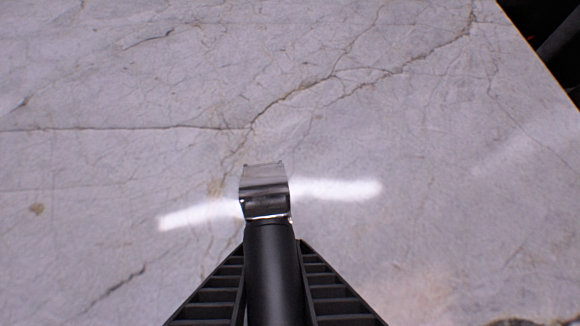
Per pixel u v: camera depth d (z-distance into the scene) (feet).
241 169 0.703
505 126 0.780
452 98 0.818
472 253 0.627
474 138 0.760
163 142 0.730
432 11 0.987
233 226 0.640
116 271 0.592
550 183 0.707
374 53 0.889
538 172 0.719
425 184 0.697
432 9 0.992
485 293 0.591
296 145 0.736
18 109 0.765
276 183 0.511
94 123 0.751
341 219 0.654
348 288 0.394
